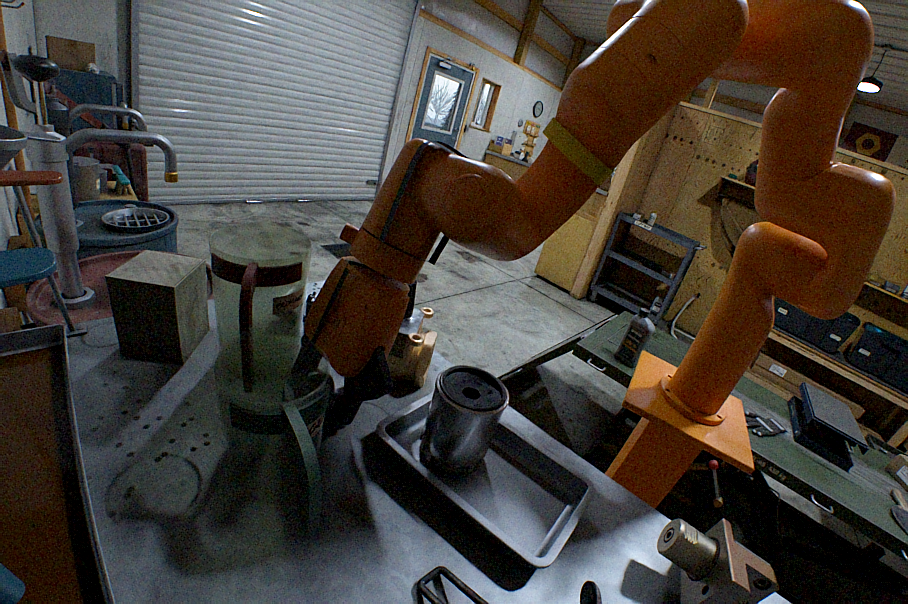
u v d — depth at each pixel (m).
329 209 4.157
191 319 0.418
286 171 3.877
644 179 3.547
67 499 0.235
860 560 1.394
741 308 0.486
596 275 3.574
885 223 0.323
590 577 0.315
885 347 2.343
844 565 1.224
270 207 3.729
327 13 3.349
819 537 1.505
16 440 0.255
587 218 3.829
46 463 0.250
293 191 4.058
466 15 4.803
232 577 0.238
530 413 1.943
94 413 0.311
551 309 3.256
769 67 0.294
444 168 0.319
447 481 0.379
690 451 0.564
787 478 1.091
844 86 0.283
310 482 0.228
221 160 3.301
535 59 6.320
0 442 0.247
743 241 0.486
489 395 0.384
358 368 0.368
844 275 0.360
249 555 0.257
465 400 0.369
